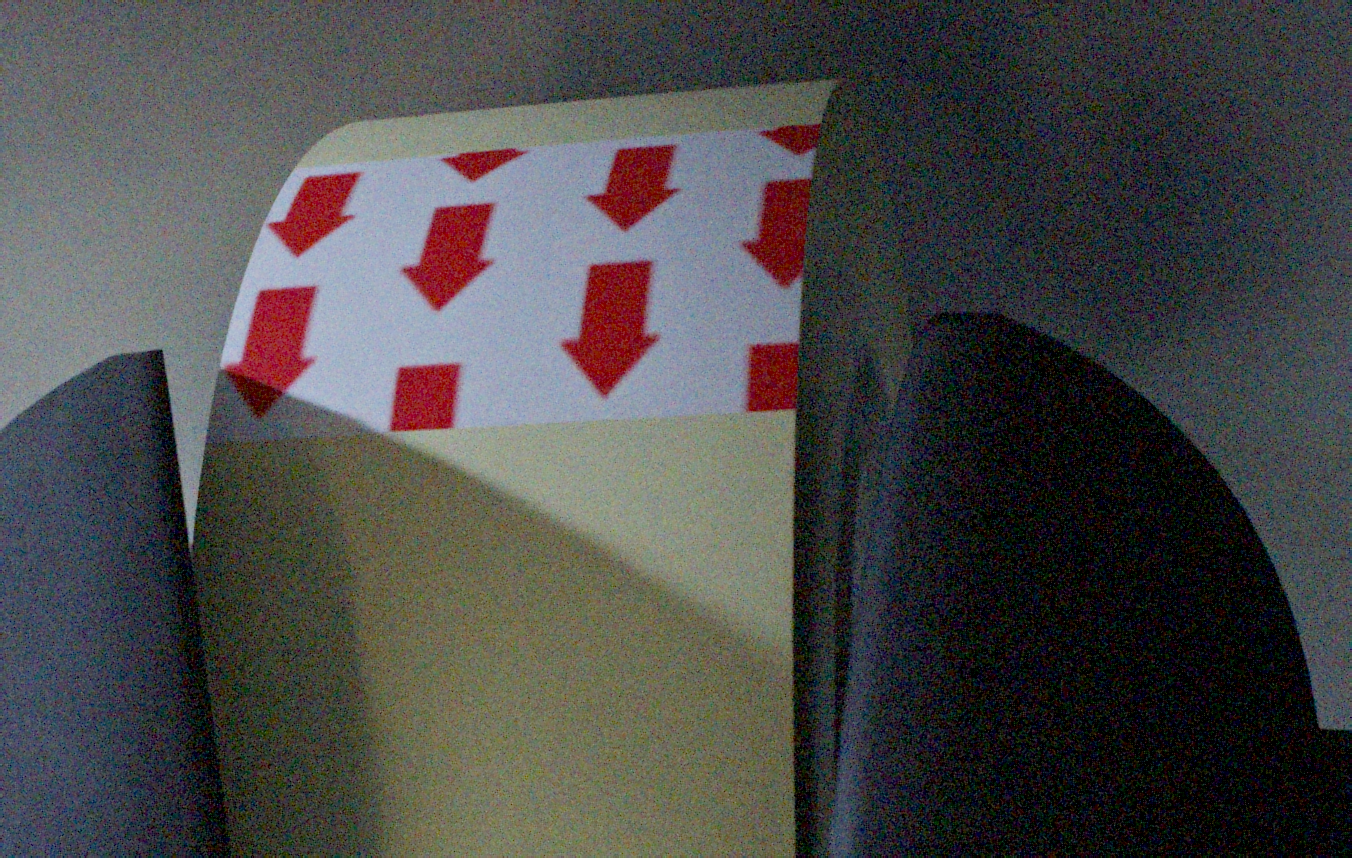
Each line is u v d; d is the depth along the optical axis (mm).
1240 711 71
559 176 87
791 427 76
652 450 78
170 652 72
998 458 72
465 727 77
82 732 72
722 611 75
